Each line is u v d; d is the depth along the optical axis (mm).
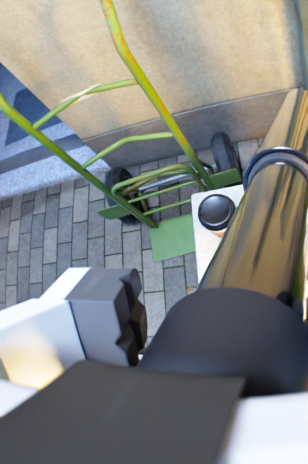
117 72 1200
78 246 1760
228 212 599
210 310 57
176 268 1579
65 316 56
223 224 597
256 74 1277
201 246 706
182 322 56
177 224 1643
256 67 1241
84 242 1758
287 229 89
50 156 2034
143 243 1664
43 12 883
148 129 1539
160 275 1588
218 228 602
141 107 1409
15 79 2492
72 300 57
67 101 867
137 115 1455
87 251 1735
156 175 1211
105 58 1125
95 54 1099
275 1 948
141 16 974
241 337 51
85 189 1868
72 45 1040
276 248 80
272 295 65
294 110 225
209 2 947
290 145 142
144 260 1634
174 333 54
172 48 1122
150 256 1633
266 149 142
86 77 1199
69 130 2062
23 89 2386
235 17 1010
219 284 69
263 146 150
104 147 1632
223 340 50
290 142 146
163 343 53
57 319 55
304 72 1208
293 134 163
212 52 1156
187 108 1446
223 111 1466
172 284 1559
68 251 1768
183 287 1541
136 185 1339
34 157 2074
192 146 1705
